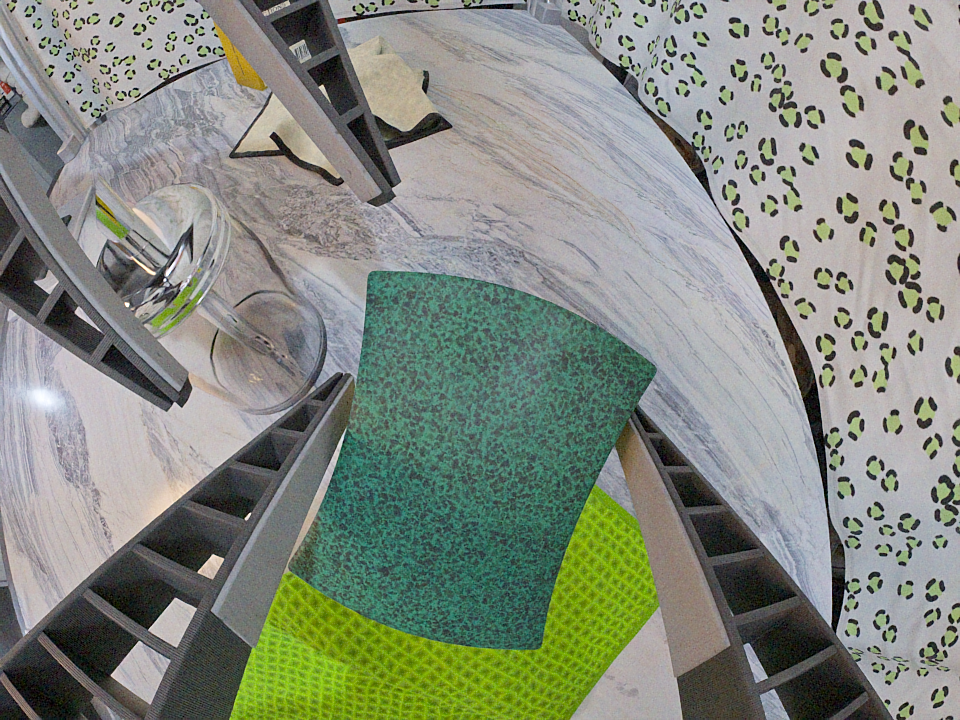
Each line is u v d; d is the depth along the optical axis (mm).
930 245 87
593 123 279
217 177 240
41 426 164
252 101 274
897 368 132
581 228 238
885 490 130
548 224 237
